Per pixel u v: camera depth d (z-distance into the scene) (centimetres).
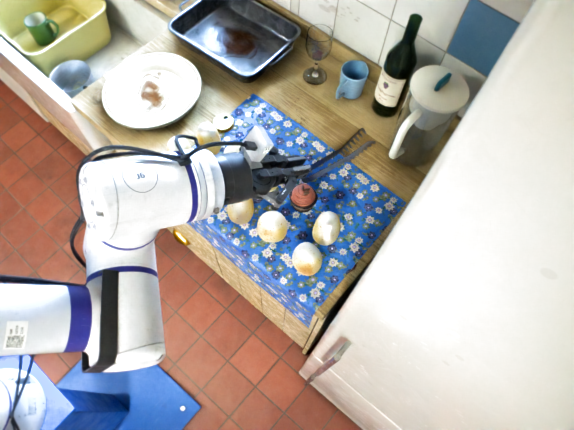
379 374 76.6
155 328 57.2
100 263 58.1
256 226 100.5
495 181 24.0
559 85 17.4
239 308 183.4
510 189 23.6
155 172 53.0
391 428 111.9
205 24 127.8
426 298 41.0
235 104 115.4
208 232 107.3
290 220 101.3
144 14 140.1
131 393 166.8
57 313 50.5
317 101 116.4
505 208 24.9
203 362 173.7
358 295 53.9
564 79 17.1
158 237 196.3
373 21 105.3
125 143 109.6
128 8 144.9
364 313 57.3
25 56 144.2
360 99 117.0
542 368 35.0
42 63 141.5
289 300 99.5
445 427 71.9
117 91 113.6
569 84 17.1
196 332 178.8
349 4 106.5
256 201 103.2
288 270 96.2
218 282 188.0
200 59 122.1
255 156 58.8
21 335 47.9
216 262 158.2
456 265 33.1
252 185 62.3
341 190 105.0
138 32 153.2
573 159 19.4
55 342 50.6
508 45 18.6
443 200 28.6
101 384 167.8
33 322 48.7
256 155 58.7
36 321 48.9
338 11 110.7
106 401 151.1
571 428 39.2
